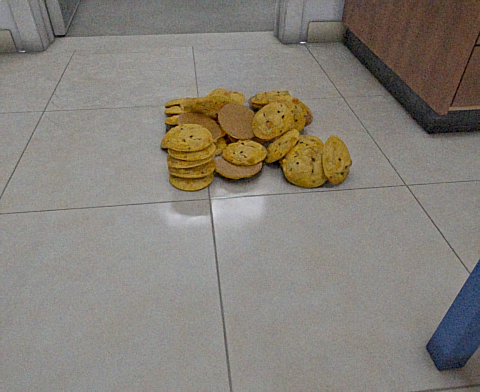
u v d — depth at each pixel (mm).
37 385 558
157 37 1655
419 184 917
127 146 1024
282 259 739
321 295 678
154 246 760
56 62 1440
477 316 489
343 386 561
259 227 803
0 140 1039
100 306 657
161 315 645
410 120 1143
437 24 982
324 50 1562
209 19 1849
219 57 1494
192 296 674
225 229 797
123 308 655
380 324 637
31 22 1445
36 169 945
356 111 1181
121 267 720
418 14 1058
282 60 1478
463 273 718
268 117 981
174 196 874
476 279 483
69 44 1582
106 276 704
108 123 1113
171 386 558
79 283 692
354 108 1195
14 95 1237
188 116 981
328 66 1439
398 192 892
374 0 1294
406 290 688
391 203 863
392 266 729
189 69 1405
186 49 1553
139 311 650
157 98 1233
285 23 1558
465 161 989
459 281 704
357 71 1408
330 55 1522
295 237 782
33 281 695
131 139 1050
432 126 1072
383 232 795
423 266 729
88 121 1120
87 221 811
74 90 1269
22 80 1321
